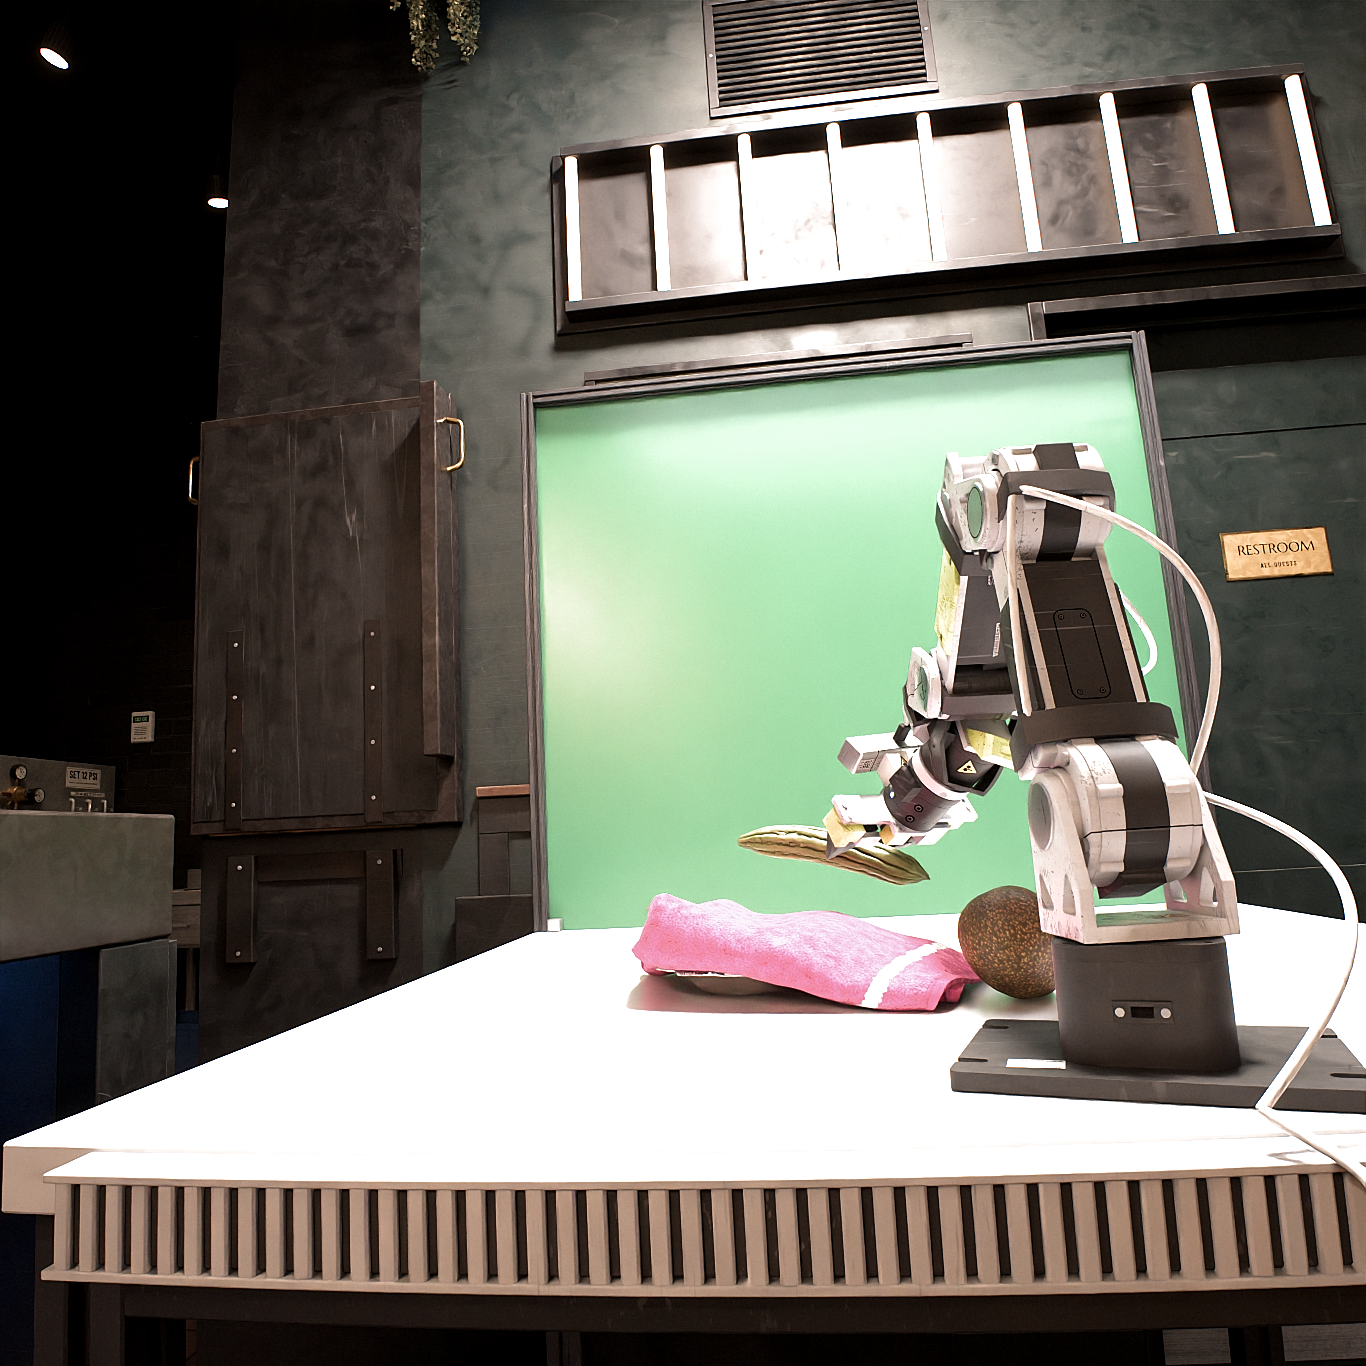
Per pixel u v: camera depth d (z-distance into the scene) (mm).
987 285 1877
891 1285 343
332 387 2028
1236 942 863
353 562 1897
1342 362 1865
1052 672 518
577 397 1468
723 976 714
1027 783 1313
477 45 2127
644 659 1409
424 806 1808
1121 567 1343
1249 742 1775
